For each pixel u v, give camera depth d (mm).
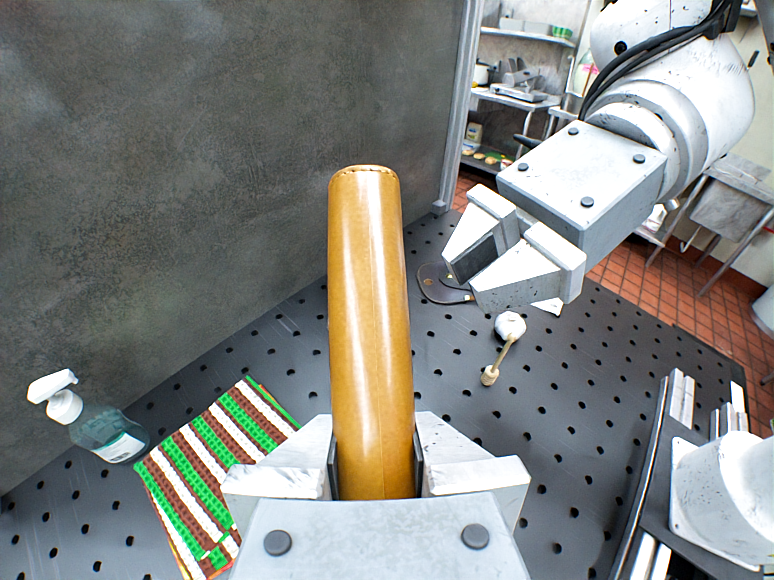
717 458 215
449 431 106
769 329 1527
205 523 268
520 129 2769
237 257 410
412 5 370
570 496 304
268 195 396
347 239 119
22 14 122
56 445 293
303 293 544
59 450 299
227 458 324
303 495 74
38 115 162
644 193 121
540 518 290
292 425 364
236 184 351
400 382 107
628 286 1877
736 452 212
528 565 255
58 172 195
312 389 412
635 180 113
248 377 404
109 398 338
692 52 101
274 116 336
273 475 80
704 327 1601
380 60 397
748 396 1210
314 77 342
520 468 79
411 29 398
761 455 182
